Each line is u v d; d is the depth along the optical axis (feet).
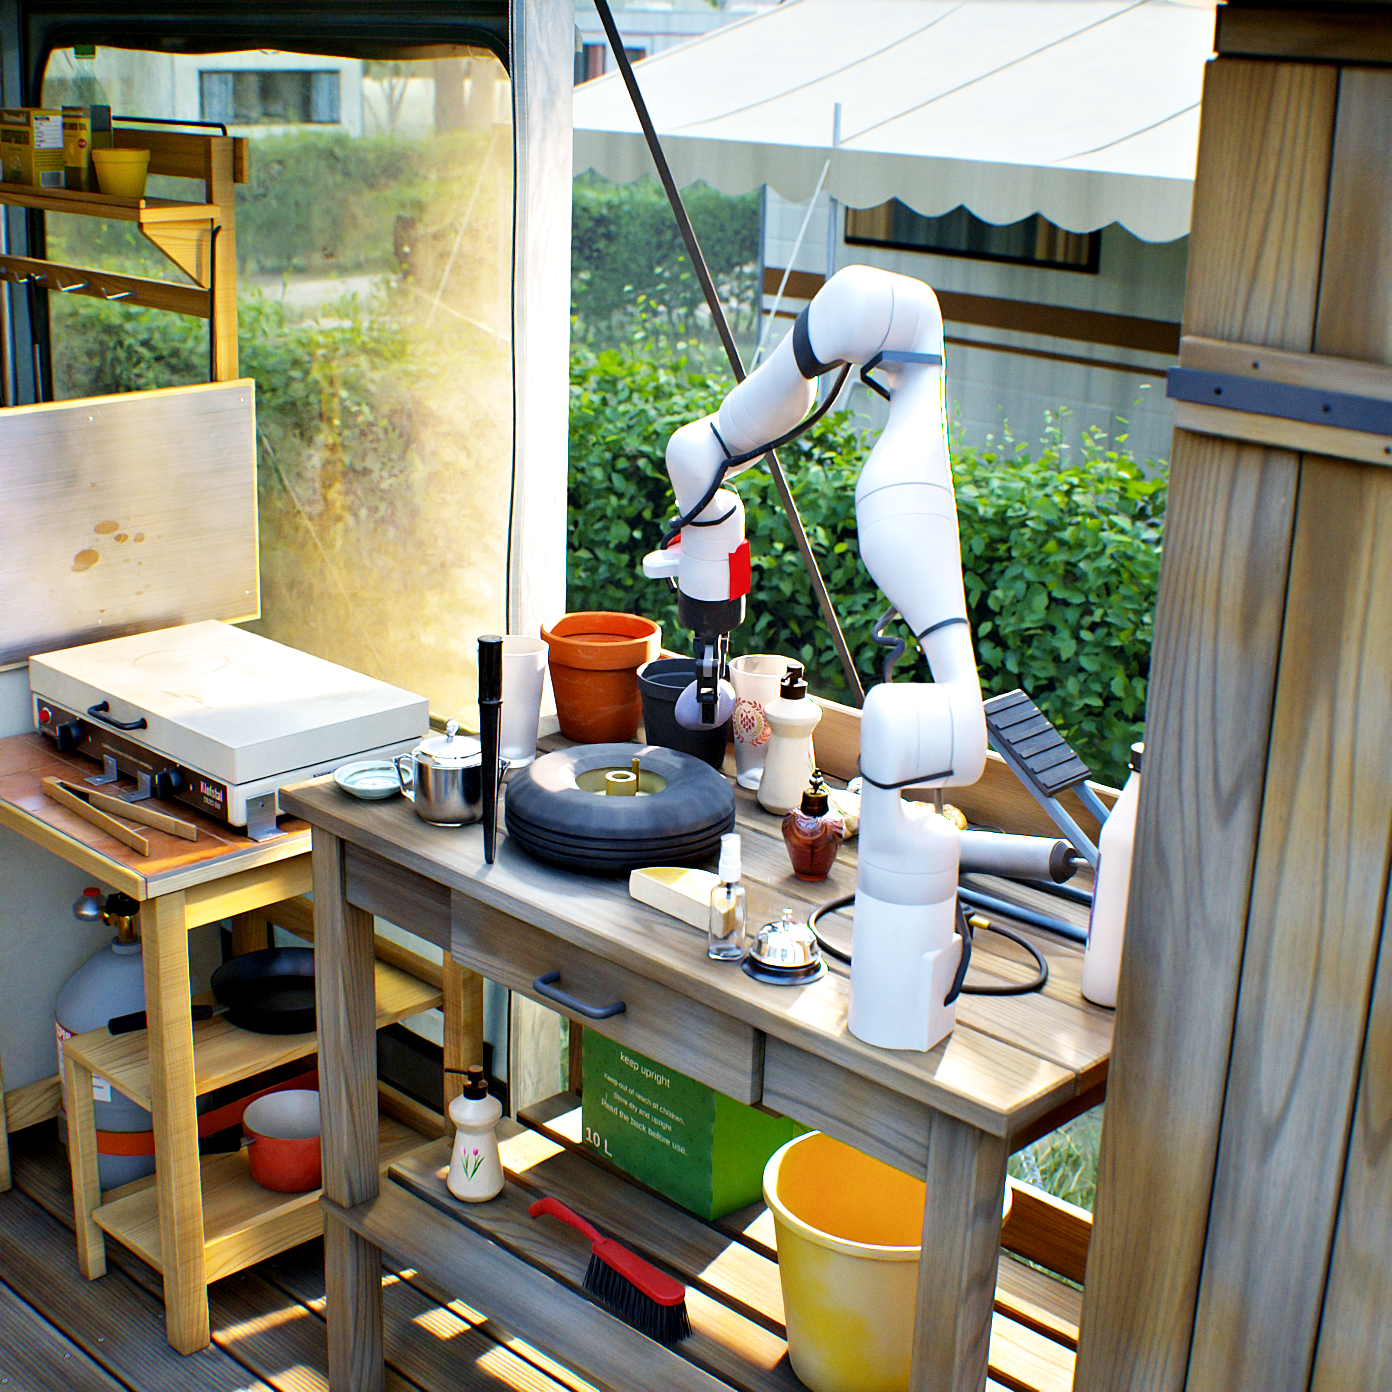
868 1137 6.510
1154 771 5.475
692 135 22.758
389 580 24.663
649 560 7.831
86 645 10.331
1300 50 4.788
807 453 20.051
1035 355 27.051
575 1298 8.124
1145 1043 5.660
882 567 6.310
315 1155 10.001
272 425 23.028
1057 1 25.519
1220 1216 5.589
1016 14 25.500
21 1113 10.673
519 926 7.458
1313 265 4.877
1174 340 25.559
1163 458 26.020
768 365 6.972
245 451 10.910
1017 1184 8.569
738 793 8.419
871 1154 6.515
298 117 69.745
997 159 20.087
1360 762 5.044
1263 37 4.847
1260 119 4.896
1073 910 7.379
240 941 11.474
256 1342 9.525
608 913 7.243
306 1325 9.670
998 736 7.202
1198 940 5.476
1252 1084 5.439
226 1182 10.126
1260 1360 5.580
